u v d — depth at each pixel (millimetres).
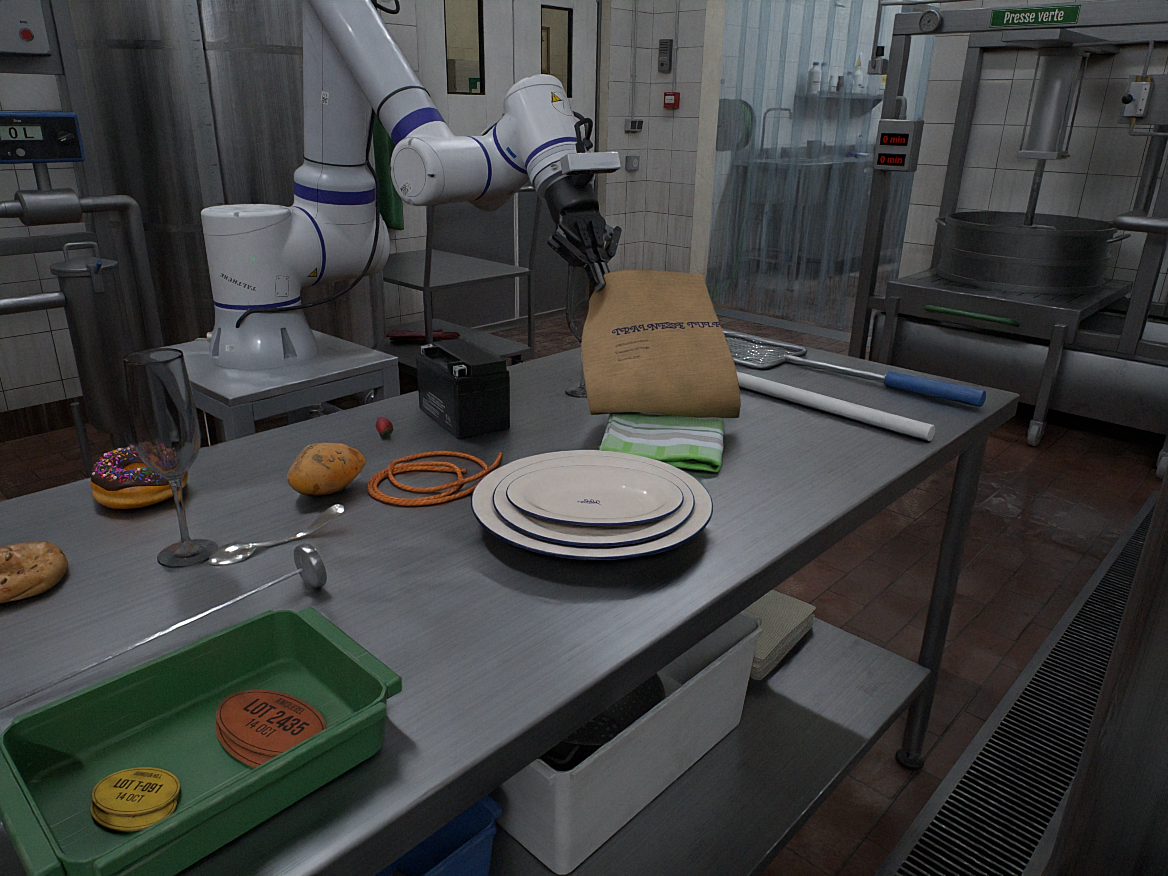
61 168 3088
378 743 597
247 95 2496
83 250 3211
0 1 1932
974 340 3440
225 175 2544
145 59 2401
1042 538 2596
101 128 2510
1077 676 1972
